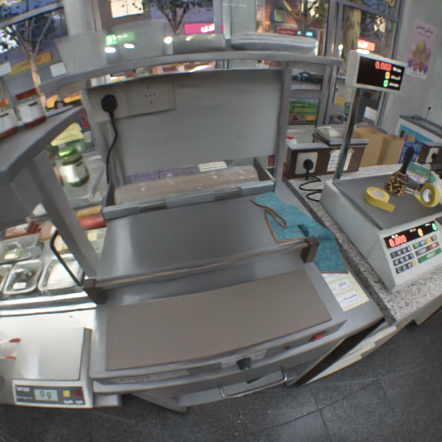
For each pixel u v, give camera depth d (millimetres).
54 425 786
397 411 791
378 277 490
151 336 339
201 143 686
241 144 718
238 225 498
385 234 466
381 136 1104
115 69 324
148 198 600
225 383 431
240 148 726
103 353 320
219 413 925
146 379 321
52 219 416
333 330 370
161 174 2789
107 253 445
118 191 596
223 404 960
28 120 425
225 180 631
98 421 851
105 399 439
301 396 961
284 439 801
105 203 548
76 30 1213
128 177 2147
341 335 394
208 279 438
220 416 913
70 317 577
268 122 686
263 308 374
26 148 309
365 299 448
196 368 321
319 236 581
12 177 269
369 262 507
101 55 450
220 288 410
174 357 313
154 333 343
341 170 613
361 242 530
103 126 576
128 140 623
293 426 846
